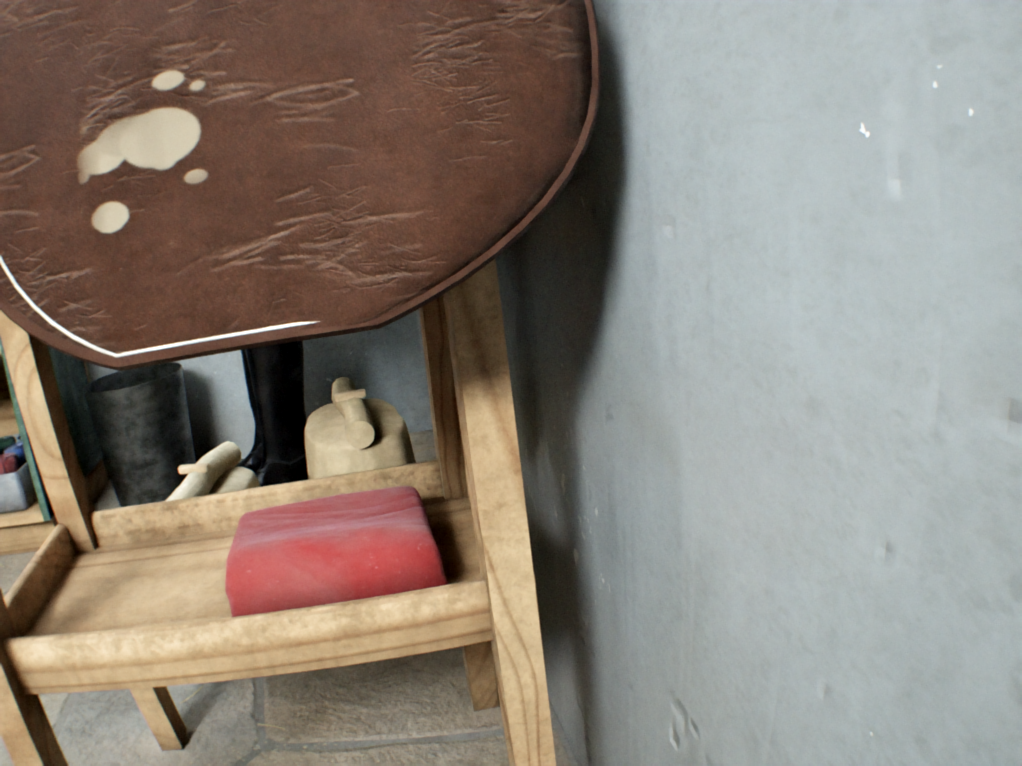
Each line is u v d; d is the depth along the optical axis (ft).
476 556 2.105
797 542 0.932
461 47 1.065
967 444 0.590
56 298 1.062
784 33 0.752
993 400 0.549
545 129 1.123
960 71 0.502
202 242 1.100
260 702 3.045
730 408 1.085
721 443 1.132
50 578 2.020
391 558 1.843
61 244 1.046
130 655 1.572
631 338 1.463
